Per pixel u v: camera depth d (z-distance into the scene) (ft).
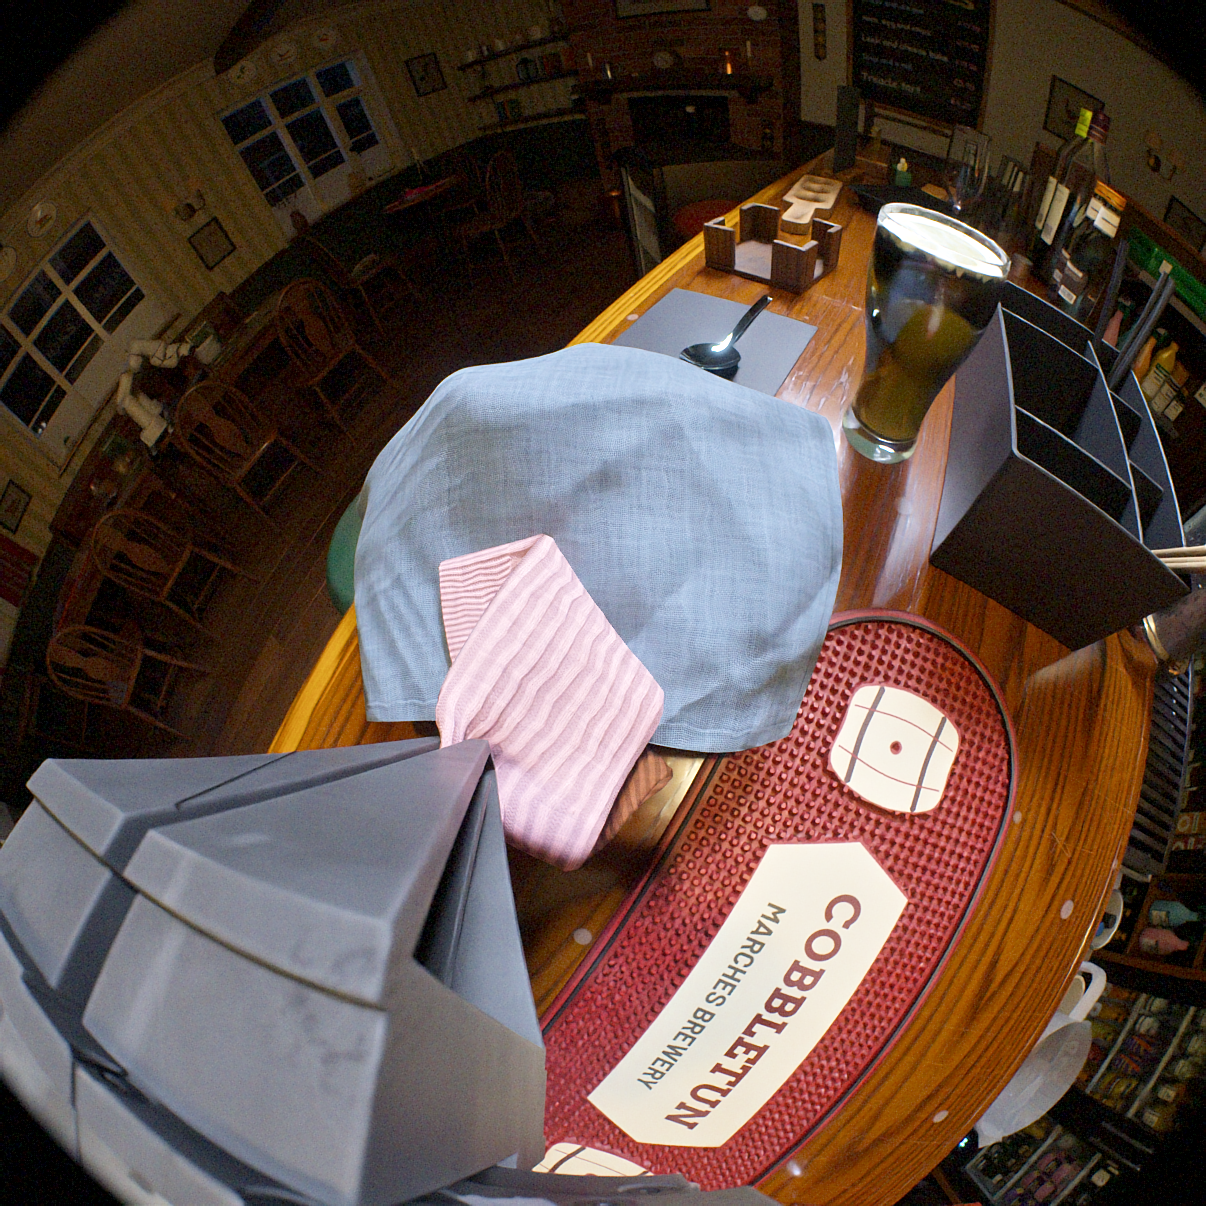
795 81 4.148
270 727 4.624
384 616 0.559
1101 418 0.527
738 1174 0.323
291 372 5.461
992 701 0.626
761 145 5.442
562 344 6.459
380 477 0.624
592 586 0.548
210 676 5.144
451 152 7.172
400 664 0.542
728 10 2.646
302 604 5.277
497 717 0.363
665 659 0.493
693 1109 0.421
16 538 3.105
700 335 1.120
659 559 0.523
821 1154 0.320
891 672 0.688
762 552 0.501
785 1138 0.359
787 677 0.522
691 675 0.479
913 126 3.946
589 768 0.394
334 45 2.872
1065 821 0.509
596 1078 0.481
